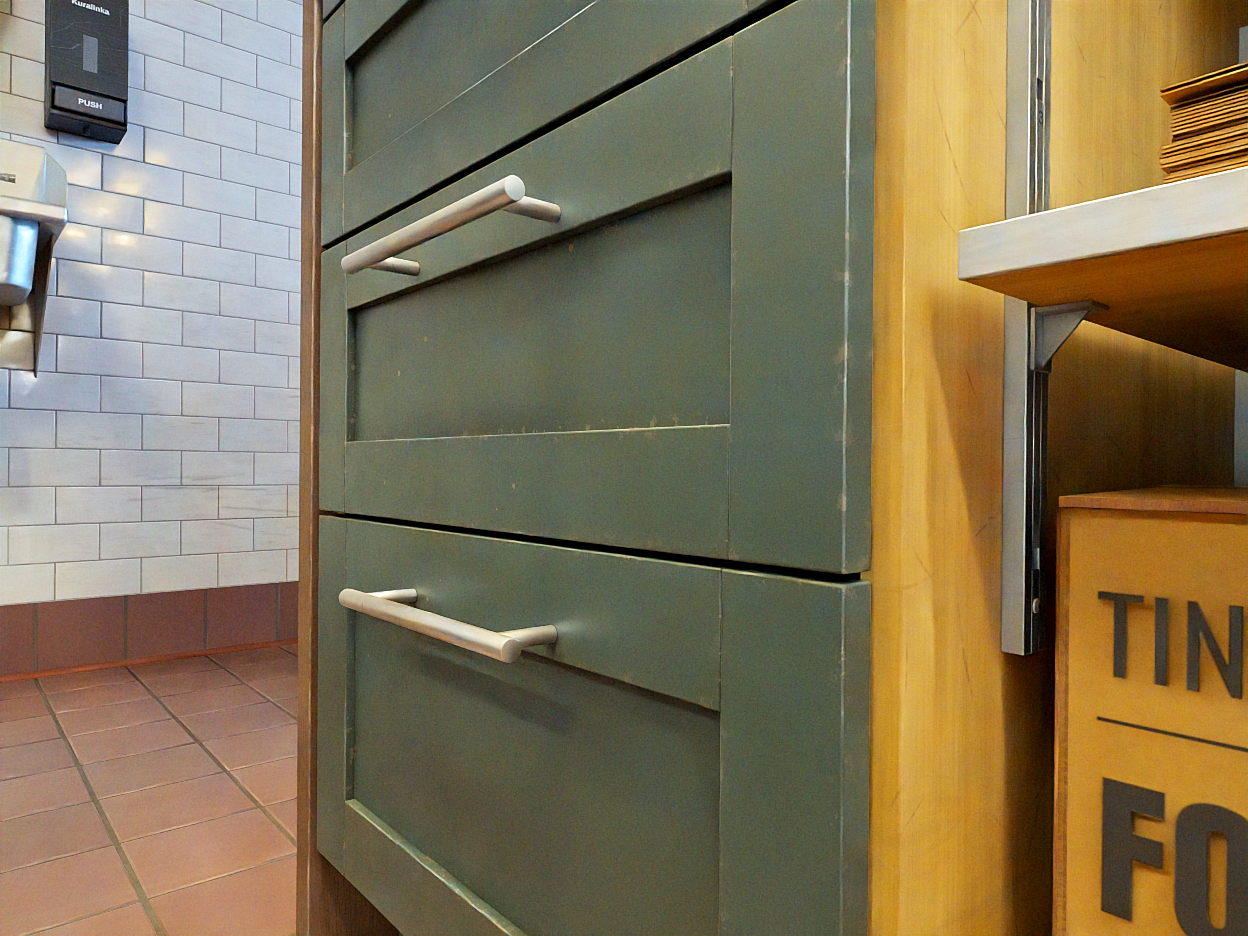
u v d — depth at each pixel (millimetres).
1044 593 352
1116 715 307
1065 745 320
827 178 296
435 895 522
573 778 424
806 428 303
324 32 675
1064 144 386
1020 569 340
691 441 349
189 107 1826
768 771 316
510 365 472
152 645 1786
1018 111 342
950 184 315
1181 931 291
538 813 448
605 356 405
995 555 343
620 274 397
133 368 1759
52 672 1667
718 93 337
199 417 1845
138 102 1761
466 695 509
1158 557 297
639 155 375
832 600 294
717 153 338
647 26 371
